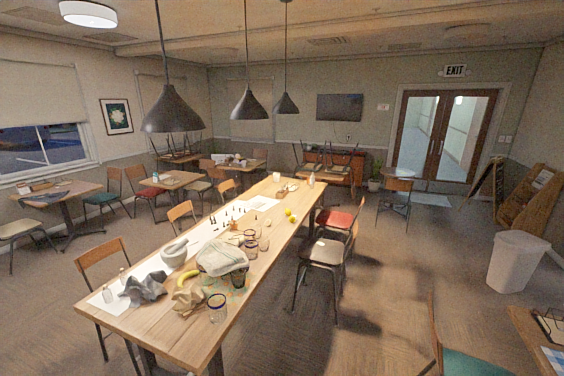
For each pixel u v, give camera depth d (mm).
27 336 2071
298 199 2528
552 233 3130
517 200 3675
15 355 1917
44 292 2544
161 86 5024
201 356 986
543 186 3142
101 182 4210
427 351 1941
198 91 6086
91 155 4008
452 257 3091
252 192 2721
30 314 2283
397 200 3643
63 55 3495
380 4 2299
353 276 2764
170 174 3963
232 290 1325
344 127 5401
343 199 4885
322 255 2066
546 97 3623
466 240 3462
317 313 2288
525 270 2409
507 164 4445
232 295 1291
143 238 3528
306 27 2877
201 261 1359
